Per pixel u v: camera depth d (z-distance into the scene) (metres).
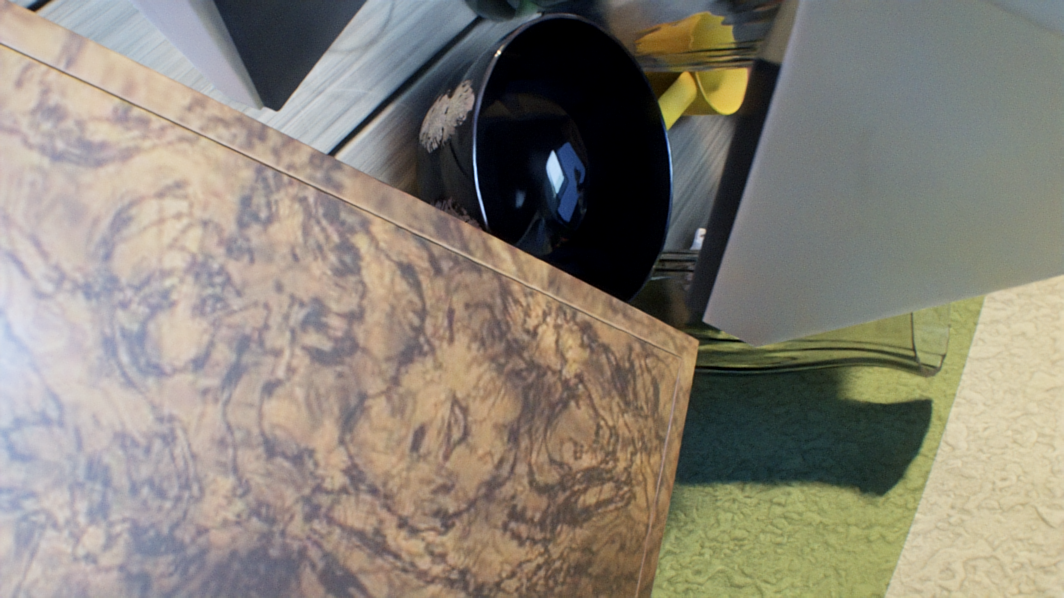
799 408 0.557
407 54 0.467
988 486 0.441
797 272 0.056
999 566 0.403
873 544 0.454
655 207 0.500
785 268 0.057
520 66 0.475
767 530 0.497
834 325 0.061
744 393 0.592
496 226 0.491
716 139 0.679
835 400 0.546
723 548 0.504
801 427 0.544
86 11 0.344
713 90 0.627
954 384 0.505
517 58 0.466
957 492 0.449
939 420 0.492
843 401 0.542
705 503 0.537
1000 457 0.450
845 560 0.455
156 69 0.368
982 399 0.486
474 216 0.399
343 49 0.438
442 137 0.417
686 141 0.649
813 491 0.502
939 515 0.445
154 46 0.367
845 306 0.057
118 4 0.354
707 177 0.669
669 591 0.499
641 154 0.502
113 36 0.353
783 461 0.531
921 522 0.448
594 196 0.515
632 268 0.488
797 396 0.566
